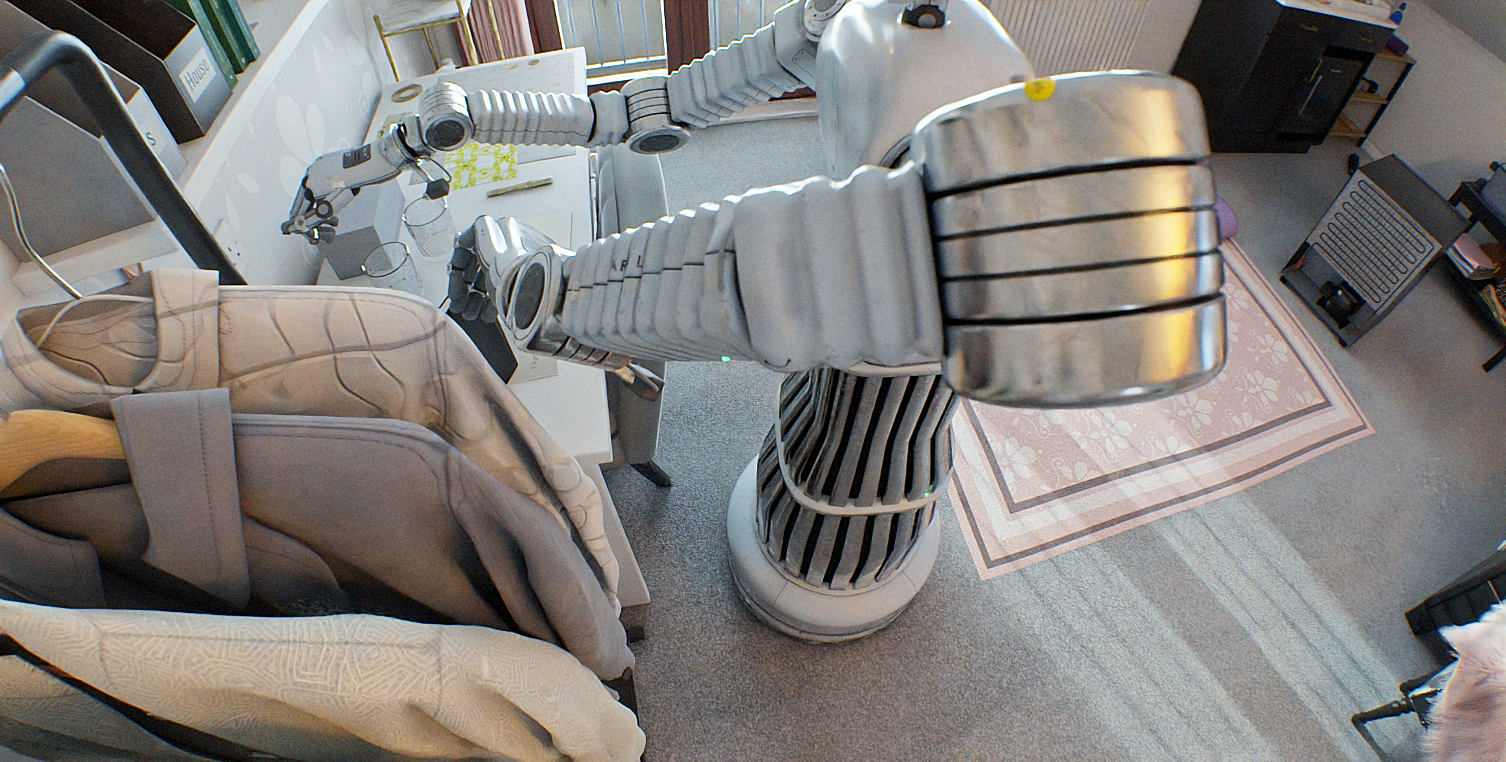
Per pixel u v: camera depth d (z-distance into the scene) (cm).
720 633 146.1
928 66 47.7
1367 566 142.9
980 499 163.2
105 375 35.1
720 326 23.8
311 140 114.8
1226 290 206.0
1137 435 172.4
